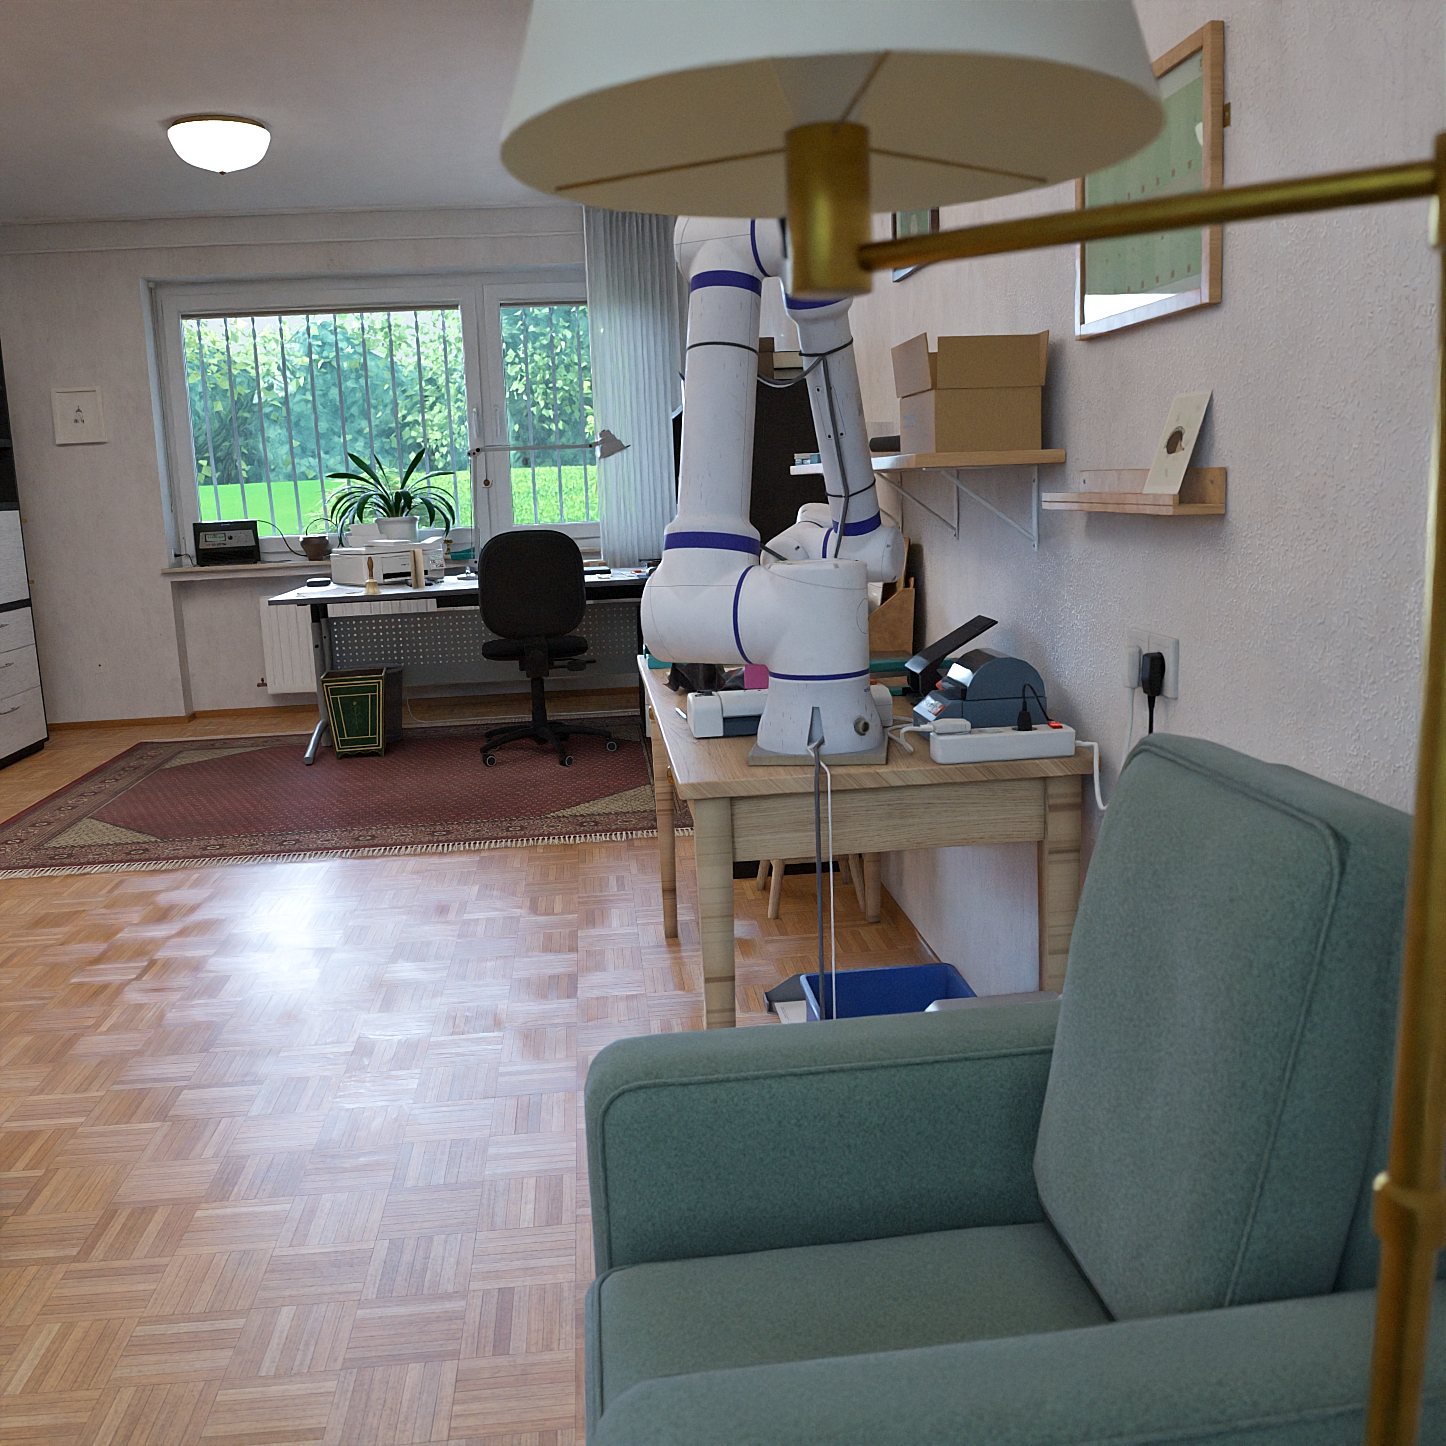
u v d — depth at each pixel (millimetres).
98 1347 1809
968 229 557
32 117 4734
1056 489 2147
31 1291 1944
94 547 6854
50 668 6937
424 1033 2869
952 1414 792
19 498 6768
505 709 7091
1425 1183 502
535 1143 2366
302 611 7035
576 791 5076
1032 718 2095
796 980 2968
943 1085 1314
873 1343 1129
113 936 3583
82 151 5240
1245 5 1444
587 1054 2734
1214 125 1512
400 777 5446
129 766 5891
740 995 3020
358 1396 1699
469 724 6620
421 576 5801
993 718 2088
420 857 4268
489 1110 2499
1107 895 1162
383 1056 2757
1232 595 1575
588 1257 2004
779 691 2016
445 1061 2723
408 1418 1655
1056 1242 1255
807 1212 1317
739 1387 824
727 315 2073
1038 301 2173
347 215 6683
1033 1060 1327
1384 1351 522
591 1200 1332
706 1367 1104
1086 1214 1126
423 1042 2822
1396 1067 507
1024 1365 833
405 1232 2088
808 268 591
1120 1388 807
